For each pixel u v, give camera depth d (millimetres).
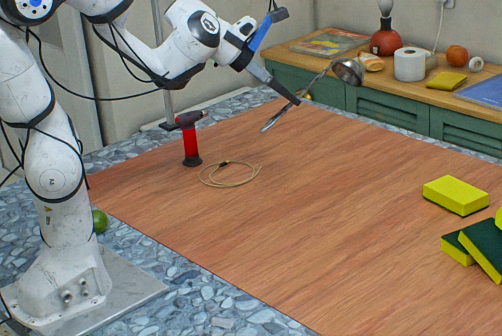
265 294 1814
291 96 1961
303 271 1884
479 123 2789
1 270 1988
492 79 2968
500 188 2161
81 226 1753
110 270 1928
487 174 2236
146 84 3268
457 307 1723
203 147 2526
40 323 1748
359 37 3505
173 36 1802
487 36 3142
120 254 2013
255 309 1773
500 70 3081
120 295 1834
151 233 2086
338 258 1921
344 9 3637
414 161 2337
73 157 1640
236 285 1853
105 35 1725
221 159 2441
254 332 1703
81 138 3360
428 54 3137
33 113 1627
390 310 1730
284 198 2199
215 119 2723
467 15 3175
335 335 1670
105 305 1804
